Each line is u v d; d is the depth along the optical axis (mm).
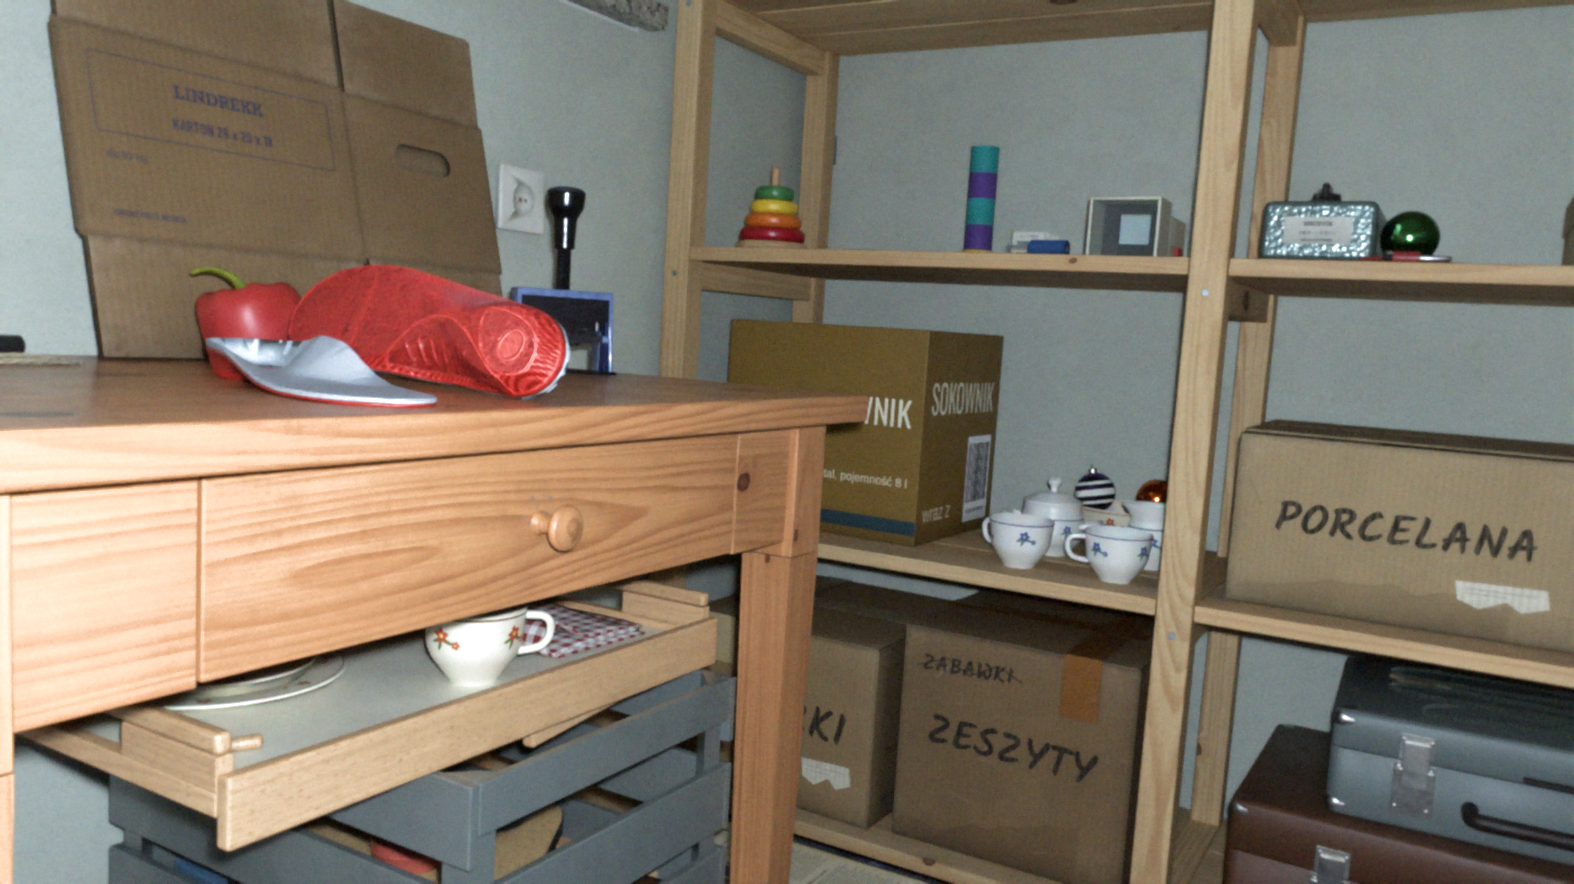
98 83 966
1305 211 1304
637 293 1690
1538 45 1513
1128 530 1494
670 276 1693
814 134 1985
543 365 774
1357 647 1265
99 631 546
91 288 943
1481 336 1565
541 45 1469
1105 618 1689
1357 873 1311
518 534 785
